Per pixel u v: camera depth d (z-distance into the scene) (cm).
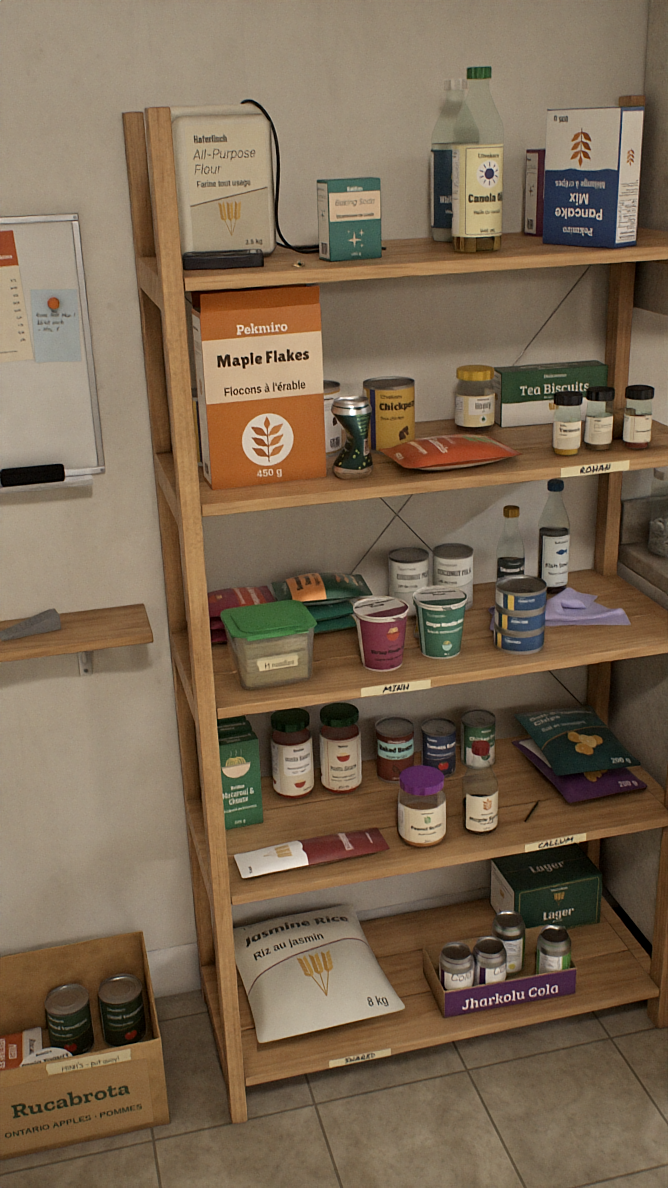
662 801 222.9
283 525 220.6
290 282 165.9
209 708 185.9
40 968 236.0
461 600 198.4
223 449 179.5
